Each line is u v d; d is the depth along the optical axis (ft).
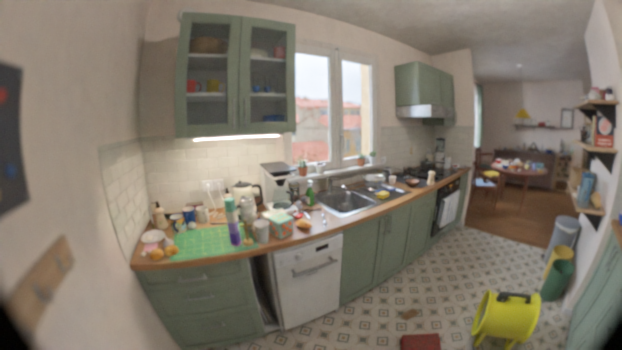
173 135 3.856
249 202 3.353
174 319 2.182
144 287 1.997
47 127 0.752
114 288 1.269
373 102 6.657
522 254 4.329
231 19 3.251
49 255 0.461
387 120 7.111
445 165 7.437
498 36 5.133
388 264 4.877
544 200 7.381
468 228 7.257
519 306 1.810
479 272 4.442
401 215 4.903
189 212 3.436
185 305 2.349
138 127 3.386
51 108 0.801
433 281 4.718
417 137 8.147
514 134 11.543
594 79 2.264
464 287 4.061
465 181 7.262
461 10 4.250
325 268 3.659
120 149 2.417
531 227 5.597
